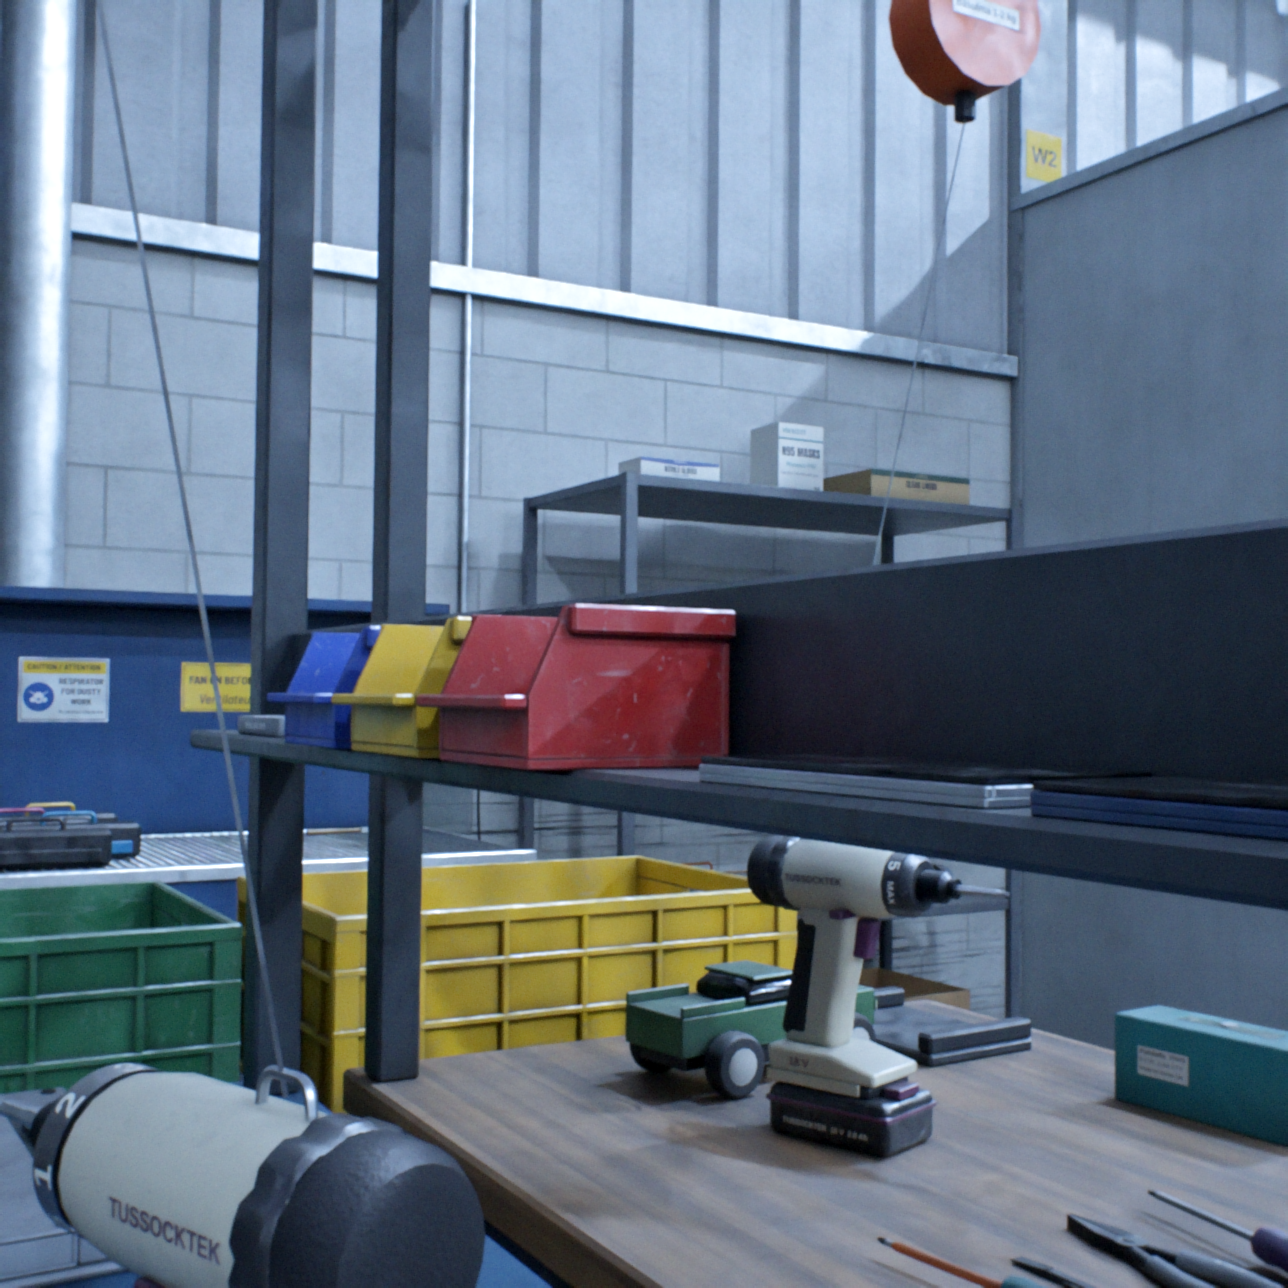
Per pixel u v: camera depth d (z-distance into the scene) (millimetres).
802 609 635
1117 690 482
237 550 3834
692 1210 1005
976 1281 854
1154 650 469
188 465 3778
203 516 3793
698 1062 1296
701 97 4604
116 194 3707
